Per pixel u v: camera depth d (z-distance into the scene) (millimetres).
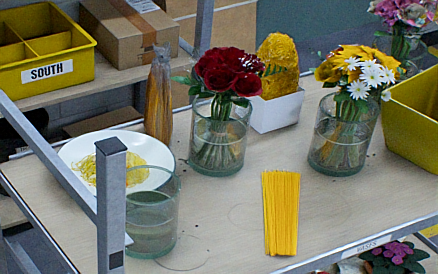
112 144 1161
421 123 1748
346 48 1674
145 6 3114
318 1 3831
